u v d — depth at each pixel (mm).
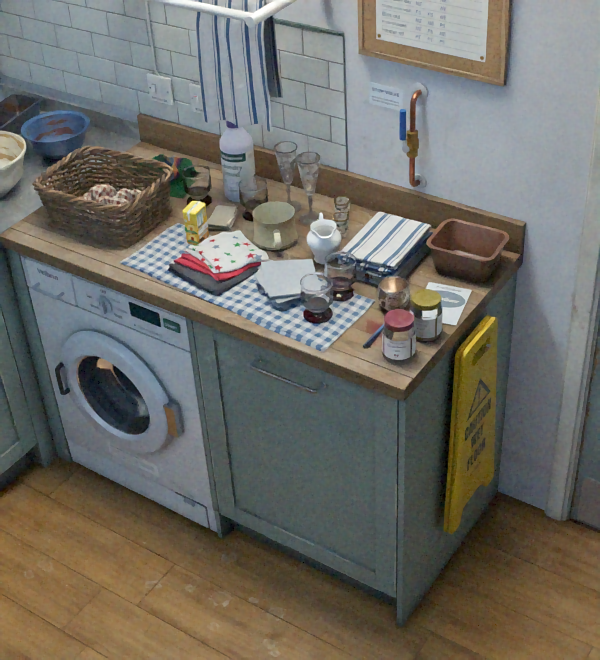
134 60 3224
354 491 2785
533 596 3051
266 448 2901
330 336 2567
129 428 3225
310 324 2609
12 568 3225
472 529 3258
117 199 3003
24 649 2993
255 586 3131
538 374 3017
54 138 3389
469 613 3018
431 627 2988
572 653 2895
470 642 2942
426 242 2801
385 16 2642
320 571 3162
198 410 2972
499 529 3252
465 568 3143
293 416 2757
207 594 3116
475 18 2506
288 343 2560
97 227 2911
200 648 2971
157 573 3185
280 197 3081
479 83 2614
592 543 3190
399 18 2622
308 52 2842
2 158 3238
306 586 3122
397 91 2760
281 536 3082
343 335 2574
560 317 2865
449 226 2790
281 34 2860
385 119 2834
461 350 2603
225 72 2749
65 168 3055
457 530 3141
